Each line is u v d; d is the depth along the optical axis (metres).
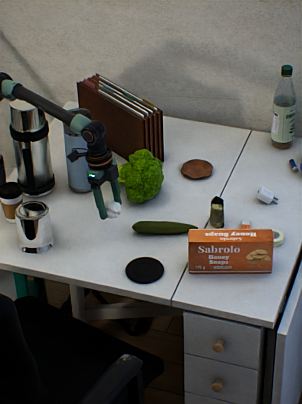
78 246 2.551
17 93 2.449
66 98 3.184
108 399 2.177
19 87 2.450
